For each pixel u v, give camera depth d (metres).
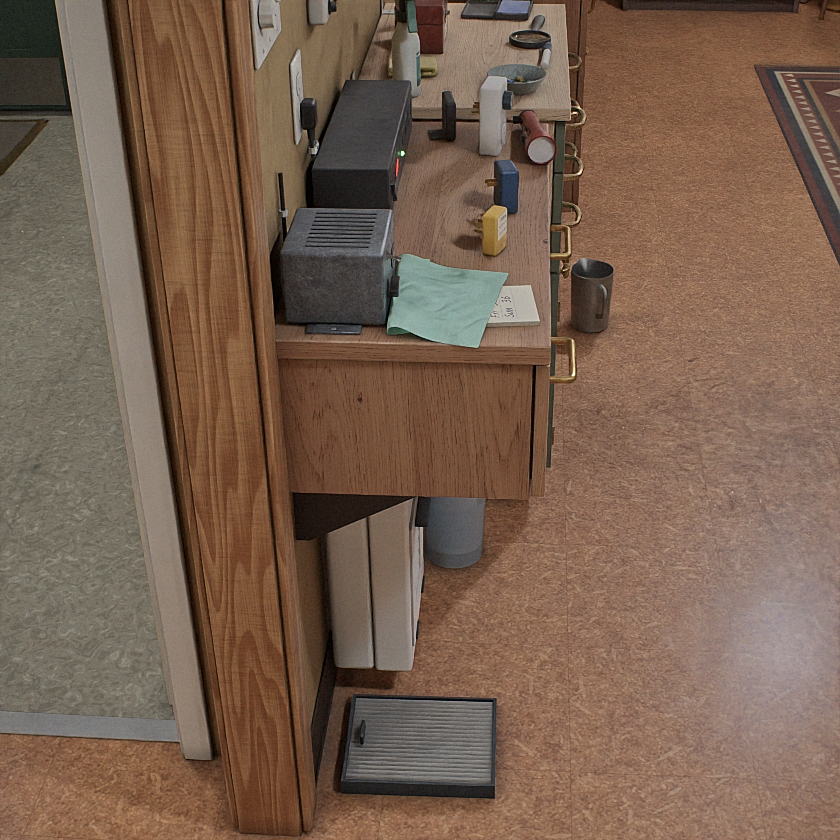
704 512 2.784
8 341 3.447
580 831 2.085
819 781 2.162
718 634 2.466
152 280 1.746
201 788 2.170
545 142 2.129
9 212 4.147
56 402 3.189
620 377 3.249
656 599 2.552
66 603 2.566
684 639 2.456
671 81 5.106
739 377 3.242
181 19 1.390
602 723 2.281
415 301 1.720
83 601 2.570
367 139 2.016
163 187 1.496
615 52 5.419
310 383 1.709
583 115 2.515
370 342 1.665
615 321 3.489
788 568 2.624
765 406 3.129
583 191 4.214
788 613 2.512
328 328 1.687
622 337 3.417
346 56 2.348
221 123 1.450
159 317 1.776
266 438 1.685
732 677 2.370
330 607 2.244
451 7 2.892
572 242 3.898
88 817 2.121
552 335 2.604
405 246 1.896
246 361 1.613
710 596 2.557
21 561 2.677
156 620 2.214
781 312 3.519
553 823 2.100
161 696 2.350
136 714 2.314
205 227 1.520
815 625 2.482
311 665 2.141
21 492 2.879
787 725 2.269
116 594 2.587
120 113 1.614
